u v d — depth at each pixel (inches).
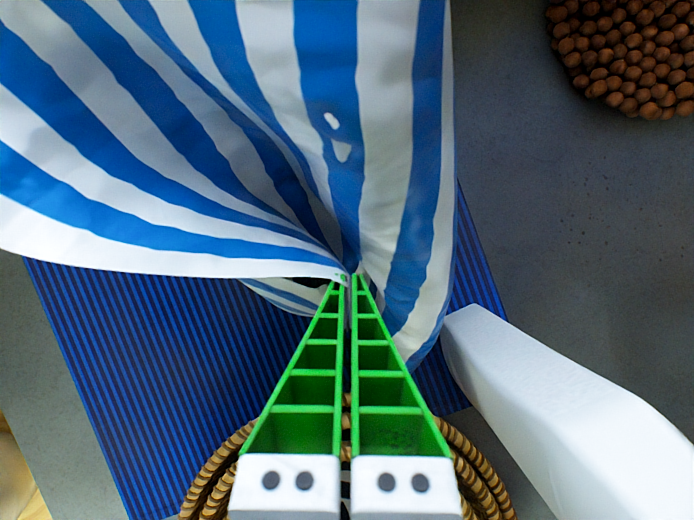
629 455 5.69
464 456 13.77
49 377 14.64
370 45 4.78
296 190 10.88
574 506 6.16
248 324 14.45
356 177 6.15
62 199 6.87
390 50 4.85
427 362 14.54
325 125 5.46
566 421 6.49
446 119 6.27
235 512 3.83
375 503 3.82
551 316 14.57
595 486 5.71
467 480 12.66
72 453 14.79
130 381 14.54
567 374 7.95
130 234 6.93
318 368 5.68
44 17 6.58
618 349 14.64
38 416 14.71
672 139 14.26
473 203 14.36
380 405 5.33
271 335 14.47
